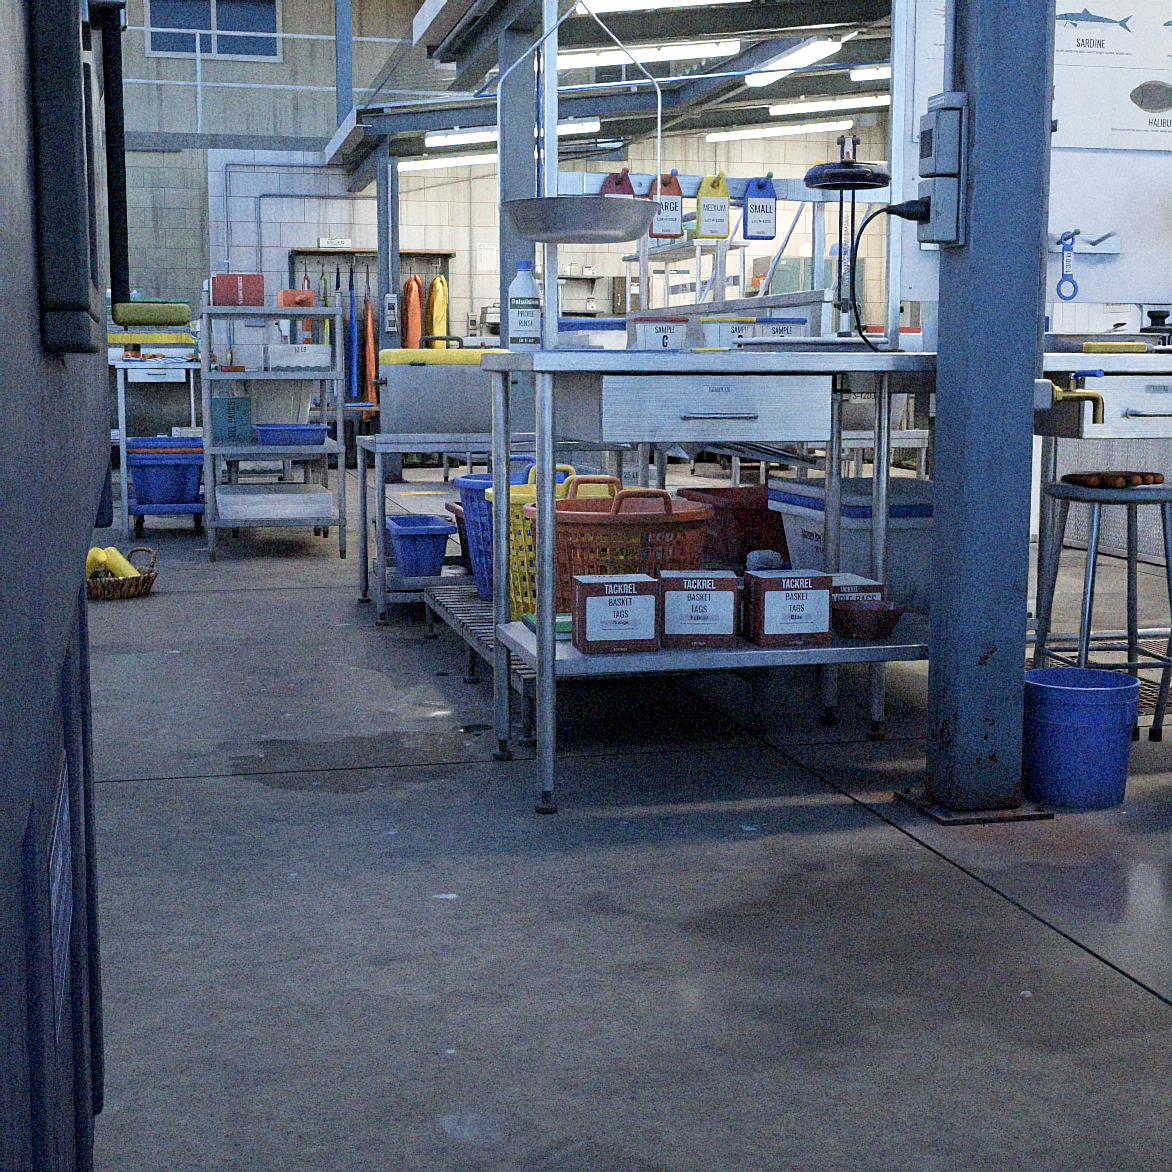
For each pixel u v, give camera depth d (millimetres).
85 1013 952
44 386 352
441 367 5717
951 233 3123
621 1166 1833
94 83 1072
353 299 14118
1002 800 3257
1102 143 3904
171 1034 2190
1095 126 3894
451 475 13158
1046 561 4160
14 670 245
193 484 8422
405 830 3150
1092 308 7751
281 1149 1871
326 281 14136
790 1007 2287
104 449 1051
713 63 11750
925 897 2760
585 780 3531
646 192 3662
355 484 12159
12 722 238
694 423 3240
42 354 347
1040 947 2524
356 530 8809
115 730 4002
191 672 4755
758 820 3224
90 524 677
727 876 2871
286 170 14249
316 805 3327
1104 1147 1879
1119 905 2721
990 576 3192
